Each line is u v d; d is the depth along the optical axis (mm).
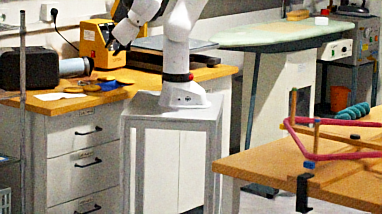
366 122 3435
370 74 6577
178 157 4970
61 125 4307
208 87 5084
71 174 4395
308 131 3328
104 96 4458
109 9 5352
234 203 3251
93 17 5227
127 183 4150
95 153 4497
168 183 4936
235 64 6313
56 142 4297
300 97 5902
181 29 4127
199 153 5100
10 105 4359
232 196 3238
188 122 4081
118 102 4571
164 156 4883
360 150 3410
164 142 4869
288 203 5582
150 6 4441
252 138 5946
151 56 5137
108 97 4467
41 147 4280
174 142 4929
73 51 5184
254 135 5934
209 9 6024
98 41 4978
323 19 6013
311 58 5930
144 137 4559
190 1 4181
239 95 6392
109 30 4641
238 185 3255
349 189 2988
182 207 5050
